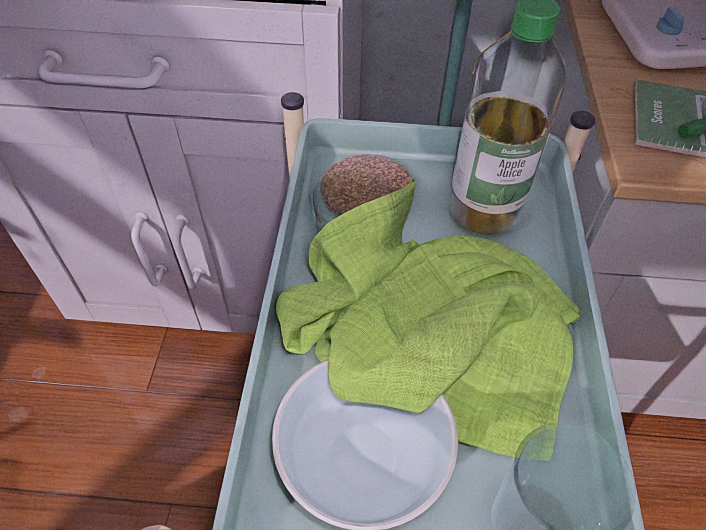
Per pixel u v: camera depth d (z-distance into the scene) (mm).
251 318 1110
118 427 1103
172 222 913
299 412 428
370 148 643
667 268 749
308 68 680
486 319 426
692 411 1041
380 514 397
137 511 1012
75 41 685
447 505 419
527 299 449
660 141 660
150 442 1087
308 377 426
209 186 853
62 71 720
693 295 788
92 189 879
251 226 913
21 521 1000
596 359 461
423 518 414
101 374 1170
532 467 437
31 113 768
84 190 883
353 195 589
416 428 436
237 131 762
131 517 1006
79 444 1083
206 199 875
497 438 445
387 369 402
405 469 423
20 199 902
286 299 476
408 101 1121
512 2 956
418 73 1072
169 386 1156
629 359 936
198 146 787
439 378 406
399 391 403
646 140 660
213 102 729
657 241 713
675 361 929
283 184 837
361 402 408
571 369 487
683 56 737
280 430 402
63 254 1013
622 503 396
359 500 409
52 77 668
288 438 413
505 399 456
